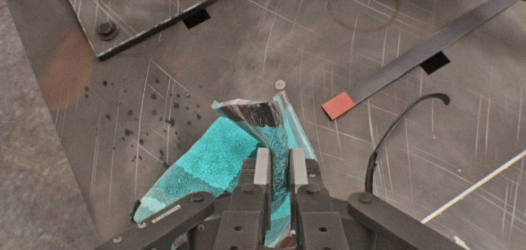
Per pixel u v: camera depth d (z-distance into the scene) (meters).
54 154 1.210
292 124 0.256
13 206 1.154
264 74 0.338
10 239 1.117
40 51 0.361
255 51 0.348
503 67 0.329
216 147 0.302
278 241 0.262
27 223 1.132
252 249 0.103
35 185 1.175
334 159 0.306
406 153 0.305
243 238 0.108
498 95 0.319
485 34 0.342
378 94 0.325
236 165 0.297
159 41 0.358
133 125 0.327
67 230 1.118
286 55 0.345
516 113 0.312
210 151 0.299
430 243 0.112
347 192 0.296
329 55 0.342
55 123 0.332
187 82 0.340
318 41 0.348
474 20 0.344
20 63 1.347
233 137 0.309
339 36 0.349
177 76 0.343
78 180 0.311
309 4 0.364
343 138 0.312
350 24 0.353
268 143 0.174
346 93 0.324
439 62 0.348
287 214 0.212
